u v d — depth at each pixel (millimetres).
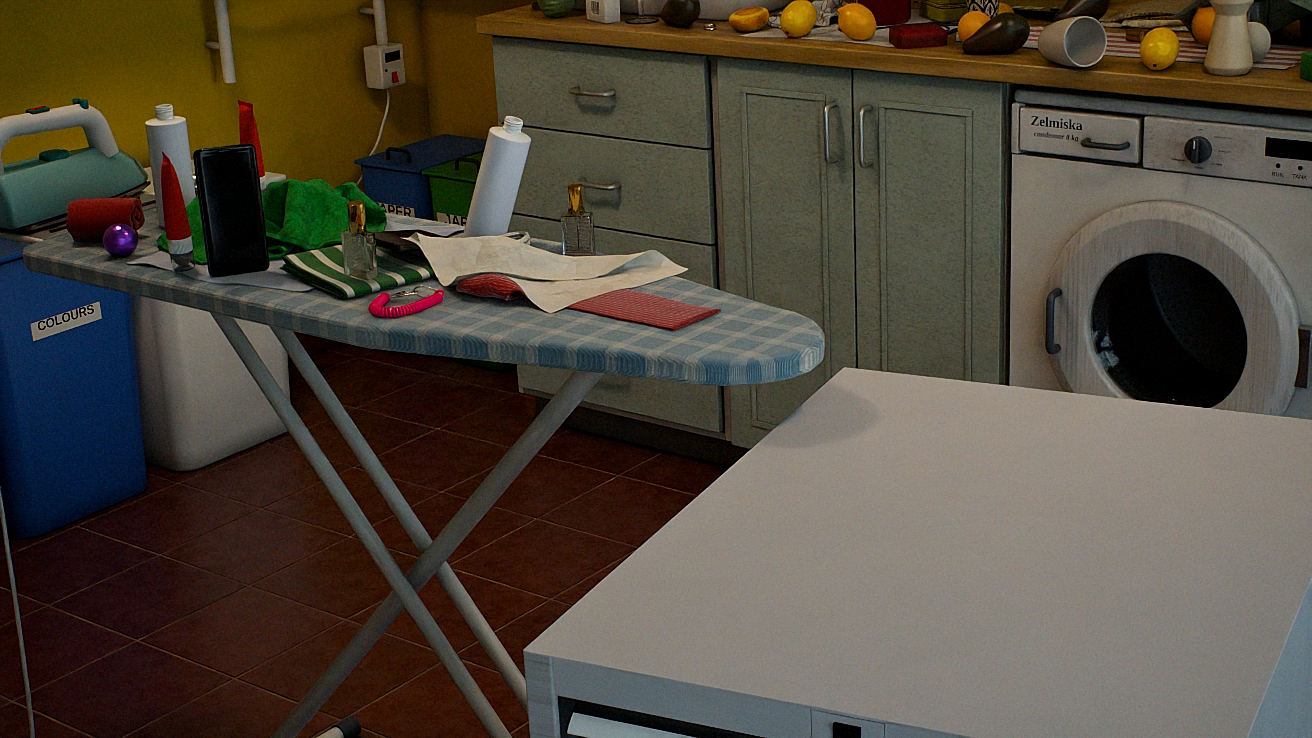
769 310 2178
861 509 1854
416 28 4974
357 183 4782
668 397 4025
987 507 1844
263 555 3765
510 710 3156
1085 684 1522
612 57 3856
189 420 4147
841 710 1502
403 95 4977
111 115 4290
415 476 4102
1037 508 1837
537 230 4115
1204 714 1470
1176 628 1601
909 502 1864
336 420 2609
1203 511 1812
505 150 2411
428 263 2372
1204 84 3107
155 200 2813
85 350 3896
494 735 2488
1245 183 3140
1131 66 3234
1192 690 1505
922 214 3523
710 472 4045
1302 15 3296
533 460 4153
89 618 3545
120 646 3435
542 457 4167
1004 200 3430
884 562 1743
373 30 4859
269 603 3567
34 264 2562
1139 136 3227
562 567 3650
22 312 3762
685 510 1872
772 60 3600
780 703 1525
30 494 3862
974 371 3552
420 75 5013
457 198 4587
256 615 3523
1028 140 3348
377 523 3886
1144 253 3253
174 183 2388
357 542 3802
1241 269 3151
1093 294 3338
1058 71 3255
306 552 3769
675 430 4134
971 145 3418
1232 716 1466
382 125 4836
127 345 3977
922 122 3468
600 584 1729
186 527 3909
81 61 4207
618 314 2179
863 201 3593
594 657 1602
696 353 2053
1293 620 1604
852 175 3592
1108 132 3253
